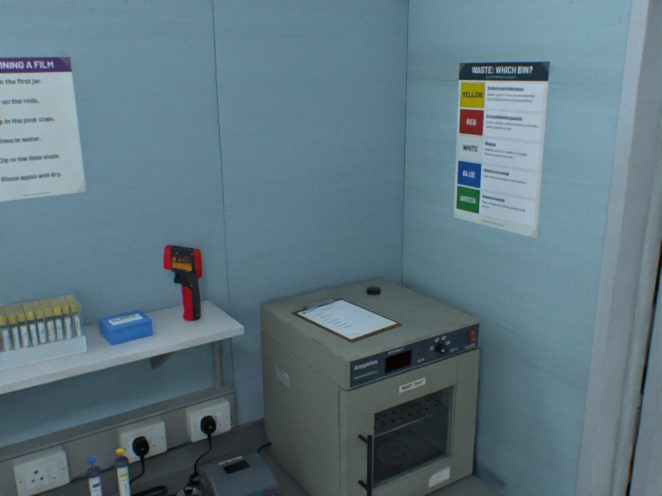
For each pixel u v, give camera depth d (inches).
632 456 92.40
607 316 58.59
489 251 69.91
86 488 65.87
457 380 64.46
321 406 60.94
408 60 75.83
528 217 64.70
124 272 63.50
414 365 60.62
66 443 62.23
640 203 56.75
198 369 70.50
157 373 67.95
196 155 64.73
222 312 65.54
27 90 55.18
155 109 61.46
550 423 66.63
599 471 63.66
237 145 66.87
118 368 65.47
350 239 77.62
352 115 73.68
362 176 76.42
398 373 60.17
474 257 71.96
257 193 69.41
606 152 56.40
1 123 54.70
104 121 59.20
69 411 63.74
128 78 59.47
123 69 59.05
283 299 70.09
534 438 68.81
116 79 58.92
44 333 55.04
